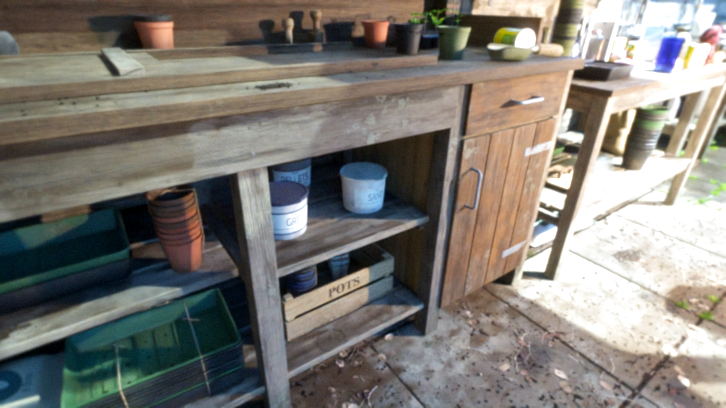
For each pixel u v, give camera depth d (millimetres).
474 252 1318
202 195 1252
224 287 1375
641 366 1270
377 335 1371
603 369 1266
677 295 1592
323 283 1384
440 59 1122
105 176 592
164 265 948
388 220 1149
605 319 1463
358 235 1072
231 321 1020
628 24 2721
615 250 1882
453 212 1164
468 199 1177
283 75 783
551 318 1461
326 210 1196
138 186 624
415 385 1195
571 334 1392
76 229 982
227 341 1028
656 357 1307
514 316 1465
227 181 1368
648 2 2720
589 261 1805
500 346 1337
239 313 1254
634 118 1921
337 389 1175
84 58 845
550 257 1643
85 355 978
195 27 1101
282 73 780
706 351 1335
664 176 2027
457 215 1176
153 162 623
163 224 833
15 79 621
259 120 699
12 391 902
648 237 1996
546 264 1668
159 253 978
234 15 1147
